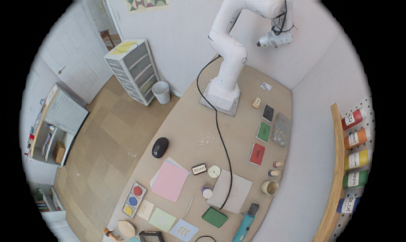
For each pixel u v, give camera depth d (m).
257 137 0.474
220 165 0.441
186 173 0.424
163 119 1.485
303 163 0.328
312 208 0.174
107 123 1.442
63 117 0.923
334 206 0.064
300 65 0.451
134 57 0.951
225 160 0.449
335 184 0.088
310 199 0.204
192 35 0.679
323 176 0.197
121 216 0.339
